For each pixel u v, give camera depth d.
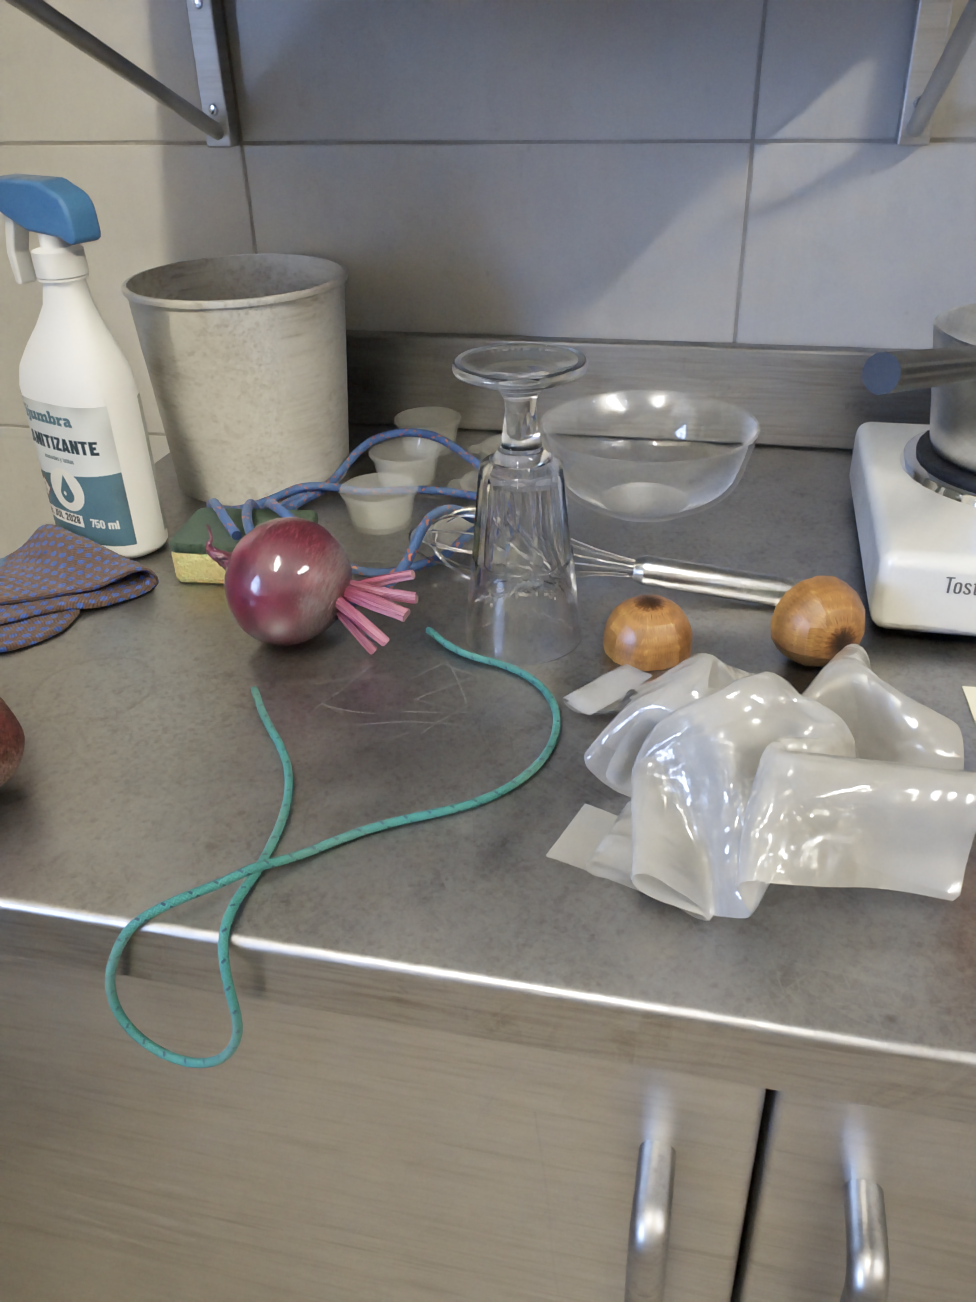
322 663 0.663
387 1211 0.585
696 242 0.911
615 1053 0.447
